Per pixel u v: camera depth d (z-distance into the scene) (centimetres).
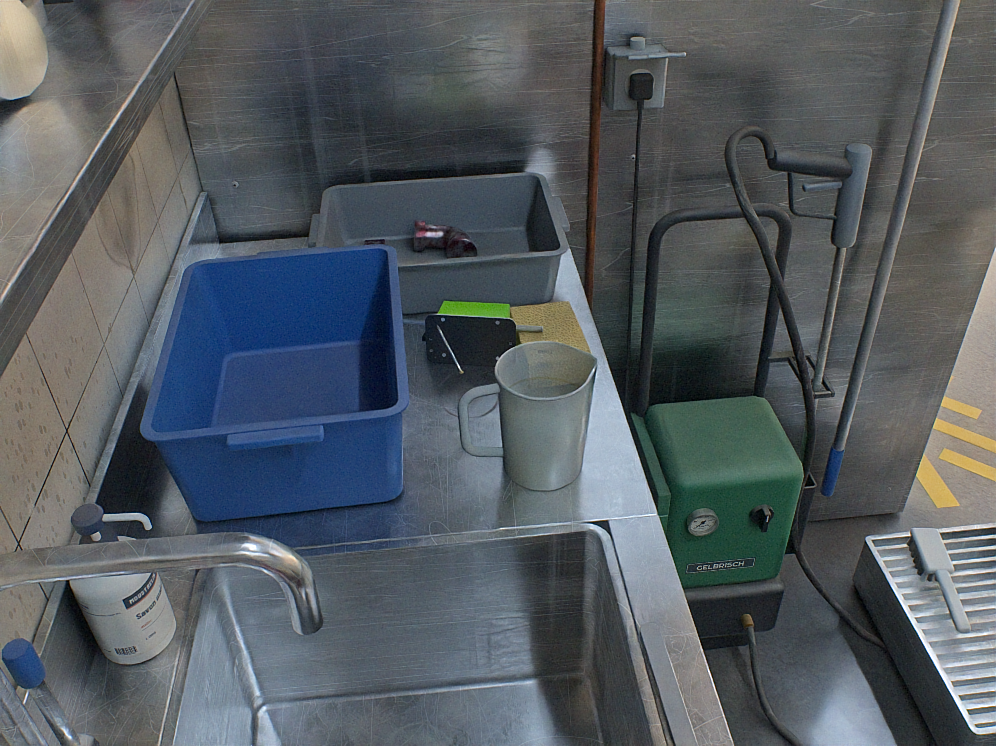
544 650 114.0
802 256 172.7
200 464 96.6
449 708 114.2
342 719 113.3
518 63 144.8
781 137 157.2
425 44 141.5
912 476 213.7
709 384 189.8
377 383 122.8
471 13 139.3
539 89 147.7
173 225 134.6
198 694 90.5
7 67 43.6
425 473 108.9
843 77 151.6
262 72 141.5
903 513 222.4
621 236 166.0
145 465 108.8
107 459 97.5
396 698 115.6
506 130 151.4
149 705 84.4
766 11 143.6
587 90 148.6
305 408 118.9
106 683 86.5
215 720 95.7
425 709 114.2
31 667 66.7
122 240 111.6
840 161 135.9
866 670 187.2
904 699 181.5
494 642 111.9
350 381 123.3
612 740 103.3
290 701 115.1
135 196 117.9
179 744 83.1
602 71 146.0
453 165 154.3
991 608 180.7
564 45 143.7
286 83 142.9
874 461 209.2
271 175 152.0
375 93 145.4
